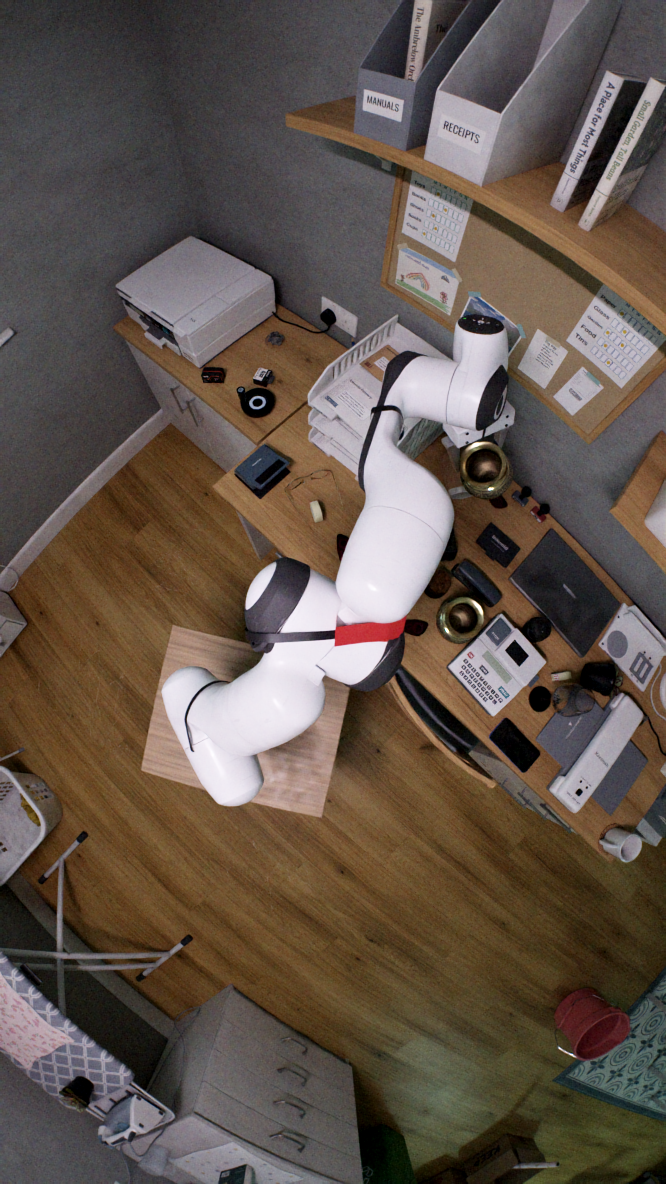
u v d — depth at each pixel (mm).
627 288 373
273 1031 1397
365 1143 1266
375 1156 1147
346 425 1122
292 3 335
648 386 653
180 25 440
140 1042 1271
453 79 283
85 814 1713
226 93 630
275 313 1324
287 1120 918
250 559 1930
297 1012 1551
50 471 1644
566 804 1006
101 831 1701
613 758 1010
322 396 1035
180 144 877
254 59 504
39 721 1783
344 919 1653
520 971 1588
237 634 1871
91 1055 750
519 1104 1384
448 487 1159
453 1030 1525
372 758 1787
